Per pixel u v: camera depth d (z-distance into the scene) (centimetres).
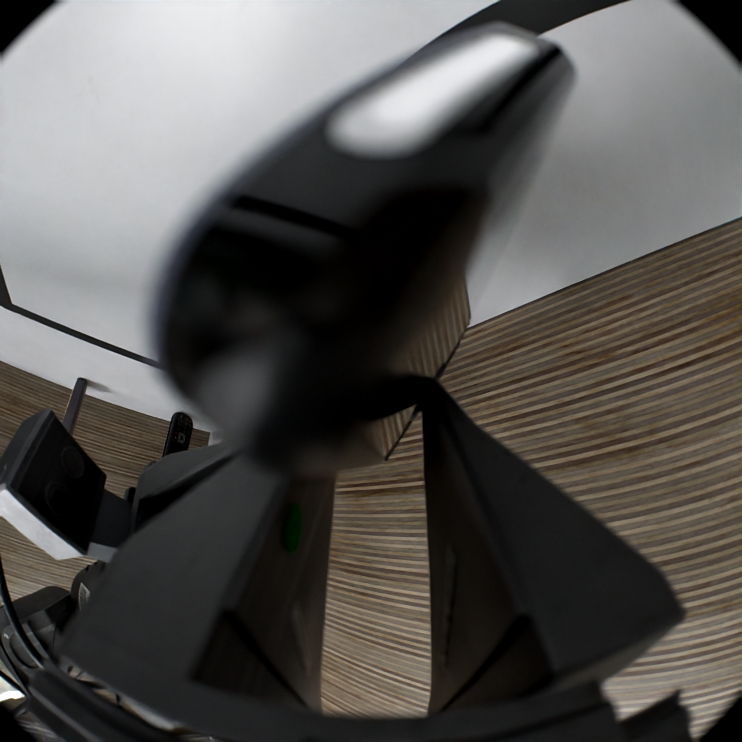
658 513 12.2
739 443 9.2
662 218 13.0
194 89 8.8
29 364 33.5
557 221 15.5
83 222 14.2
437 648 5.7
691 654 6.4
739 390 9.9
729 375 10.6
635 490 13.7
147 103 8.7
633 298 16.6
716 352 11.5
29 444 6.6
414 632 20.4
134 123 9.5
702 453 11.1
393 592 23.3
